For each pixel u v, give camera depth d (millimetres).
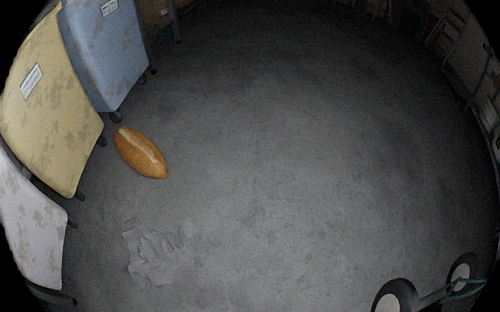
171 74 883
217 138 678
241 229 527
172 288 429
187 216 542
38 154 267
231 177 606
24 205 190
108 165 620
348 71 913
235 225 533
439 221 497
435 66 1233
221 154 647
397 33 1530
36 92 214
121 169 613
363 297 406
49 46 197
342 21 1388
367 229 516
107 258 446
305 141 675
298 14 1374
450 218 493
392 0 1407
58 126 344
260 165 627
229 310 408
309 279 452
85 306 319
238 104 760
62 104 343
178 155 644
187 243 501
